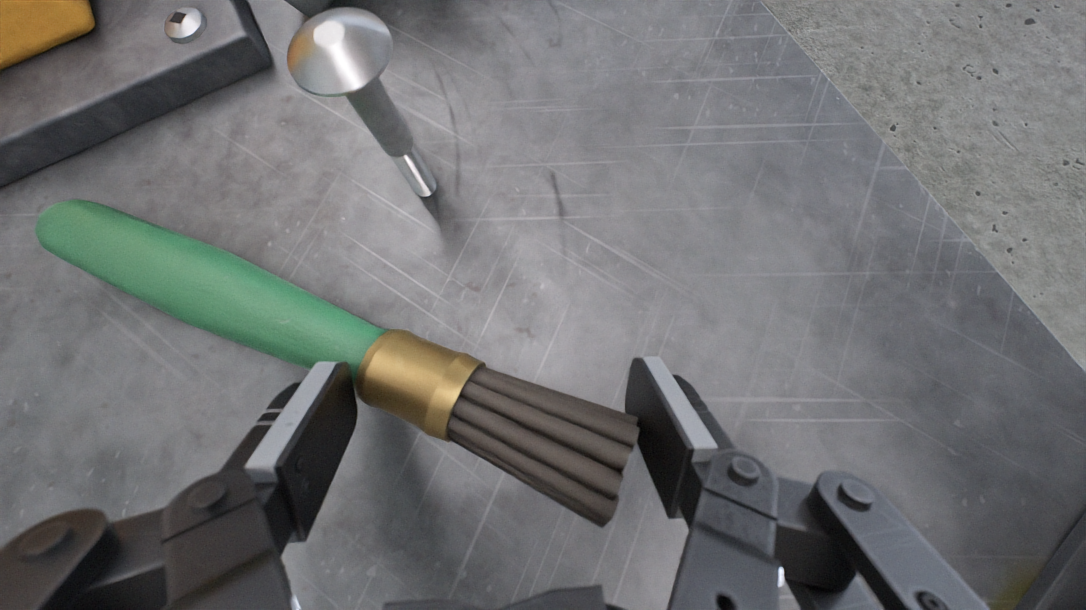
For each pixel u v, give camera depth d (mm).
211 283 121
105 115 158
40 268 154
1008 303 132
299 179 157
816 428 126
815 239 141
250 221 154
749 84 158
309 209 154
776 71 158
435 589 120
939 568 63
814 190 145
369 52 91
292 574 123
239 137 164
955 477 121
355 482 129
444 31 172
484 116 160
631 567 119
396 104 164
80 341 146
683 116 156
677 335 135
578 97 160
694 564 57
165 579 64
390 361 112
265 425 90
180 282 121
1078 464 120
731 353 133
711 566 57
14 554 58
